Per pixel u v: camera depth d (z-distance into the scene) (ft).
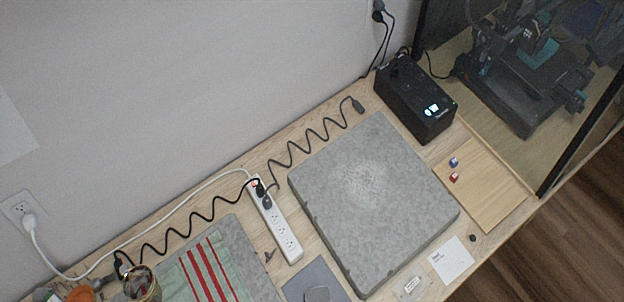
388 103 4.983
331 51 4.696
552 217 7.227
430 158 4.647
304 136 4.820
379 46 5.236
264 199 4.141
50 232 3.703
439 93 4.741
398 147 4.547
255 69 4.116
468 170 4.514
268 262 4.038
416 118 4.614
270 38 4.001
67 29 2.801
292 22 4.059
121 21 2.999
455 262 4.020
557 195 7.450
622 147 7.976
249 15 3.684
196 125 4.057
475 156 4.607
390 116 4.963
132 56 3.211
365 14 4.692
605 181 7.591
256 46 3.948
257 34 3.870
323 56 4.659
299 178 4.354
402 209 4.156
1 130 2.914
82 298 3.863
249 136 4.663
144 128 3.684
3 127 2.910
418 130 4.666
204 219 4.264
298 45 4.301
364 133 4.650
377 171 4.390
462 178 4.462
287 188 4.464
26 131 3.030
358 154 4.504
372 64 4.979
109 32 2.991
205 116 4.062
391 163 4.440
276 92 4.515
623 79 3.178
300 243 4.137
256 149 4.731
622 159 7.835
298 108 4.931
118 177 3.824
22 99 2.883
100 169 3.644
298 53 4.372
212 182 4.510
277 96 4.564
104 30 2.960
